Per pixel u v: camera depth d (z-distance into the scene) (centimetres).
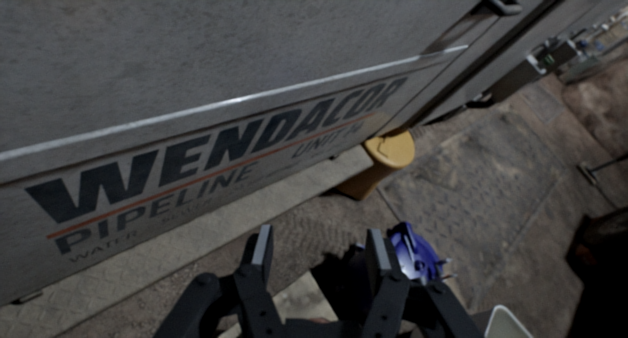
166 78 35.2
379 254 17.6
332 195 184.3
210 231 103.6
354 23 48.0
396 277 15.7
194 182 65.8
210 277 15.5
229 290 15.5
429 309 15.2
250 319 12.9
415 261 134.7
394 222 195.5
